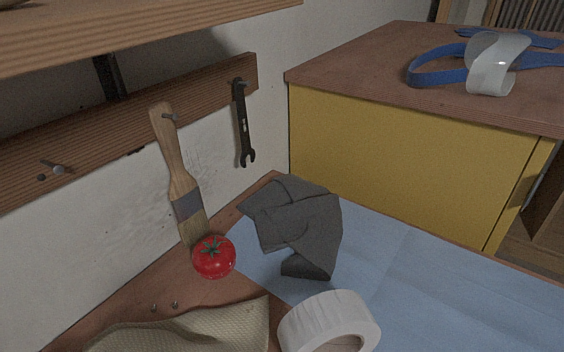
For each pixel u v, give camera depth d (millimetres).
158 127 378
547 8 1425
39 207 343
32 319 377
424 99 479
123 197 424
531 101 457
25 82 298
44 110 317
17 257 342
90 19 149
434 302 419
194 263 444
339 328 297
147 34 173
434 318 404
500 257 1583
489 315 404
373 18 885
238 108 474
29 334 381
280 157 722
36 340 390
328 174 691
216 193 579
